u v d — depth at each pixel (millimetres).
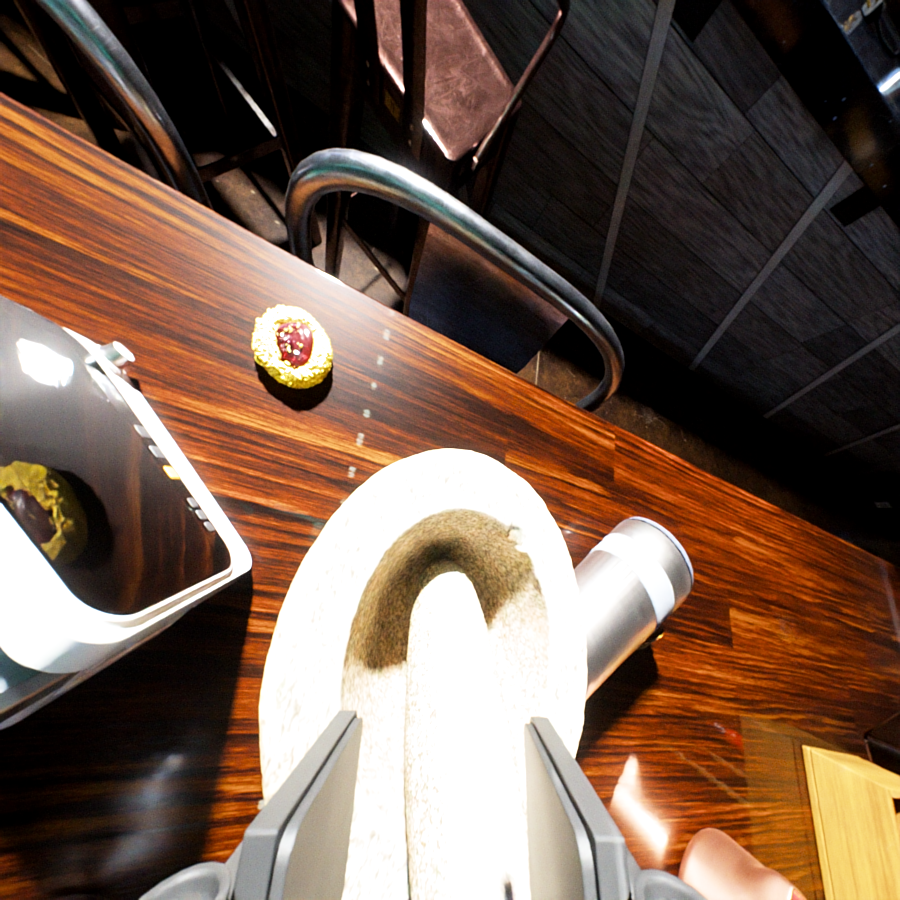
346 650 140
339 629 138
